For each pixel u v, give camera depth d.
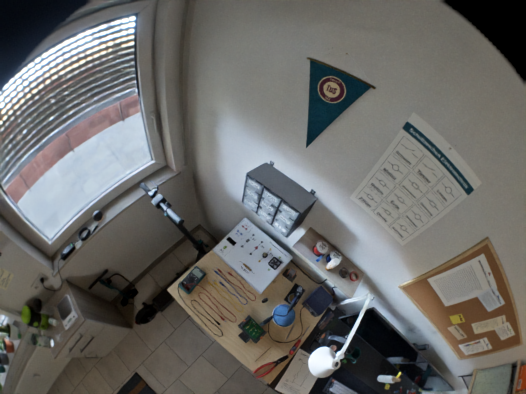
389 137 0.433
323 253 0.858
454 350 0.679
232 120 0.777
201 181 1.381
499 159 0.186
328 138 0.579
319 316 1.132
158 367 1.410
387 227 0.654
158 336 1.540
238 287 1.112
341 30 0.237
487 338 0.454
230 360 1.599
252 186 0.842
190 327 1.653
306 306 1.110
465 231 0.410
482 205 0.313
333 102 0.459
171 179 1.240
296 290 1.164
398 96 0.318
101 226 0.920
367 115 0.429
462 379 0.713
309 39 0.314
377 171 0.540
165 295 1.595
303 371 1.017
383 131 0.433
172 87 0.670
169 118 0.833
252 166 0.931
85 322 0.806
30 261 0.498
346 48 0.286
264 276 1.118
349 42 0.263
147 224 1.345
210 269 1.123
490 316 0.417
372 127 0.448
